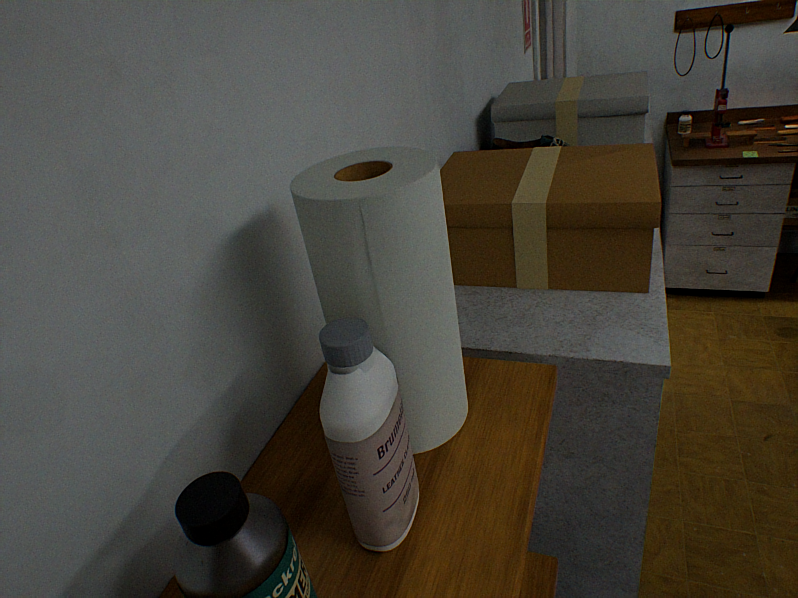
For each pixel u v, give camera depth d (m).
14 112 0.275
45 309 0.295
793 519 1.993
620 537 0.713
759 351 2.768
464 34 1.025
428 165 0.372
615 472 0.658
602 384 0.598
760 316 3.001
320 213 0.355
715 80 3.137
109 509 0.339
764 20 2.908
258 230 0.468
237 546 0.279
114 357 0.338
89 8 0.311
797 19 2.610
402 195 0.347
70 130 0.304
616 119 1.021
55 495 0.305
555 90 1.115
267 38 0.466
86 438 0.322
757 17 2.911
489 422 0.469
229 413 0.443
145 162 0.353
